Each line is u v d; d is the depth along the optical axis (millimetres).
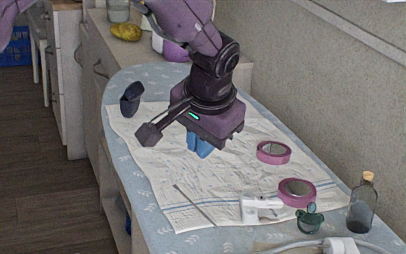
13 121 3243
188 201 1012
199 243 915
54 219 2480
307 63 1447
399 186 1161
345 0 1266
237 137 1225
